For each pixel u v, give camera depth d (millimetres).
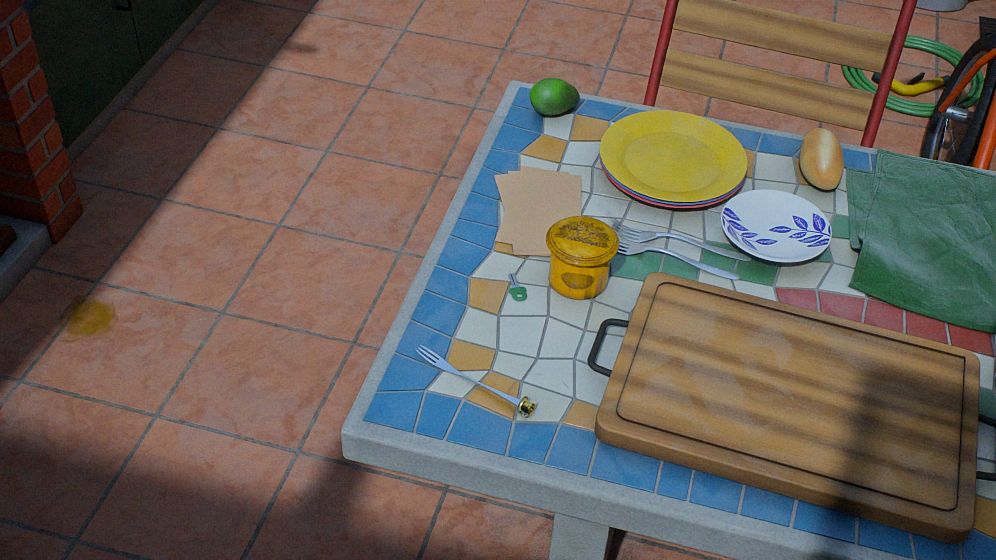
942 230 1595
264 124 2950
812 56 2020
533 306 1468
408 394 1354
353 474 2168
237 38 3235
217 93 3040
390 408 1338
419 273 1508
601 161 1650
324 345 2403
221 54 3173
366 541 2063
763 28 2031
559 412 1343
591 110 1783
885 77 2000
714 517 1247
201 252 2594
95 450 2187
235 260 2579
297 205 2724
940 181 1680
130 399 2279
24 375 2314
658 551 2071
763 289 1507
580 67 3195
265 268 2564
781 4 3482
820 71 3225
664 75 2104
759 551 1249
